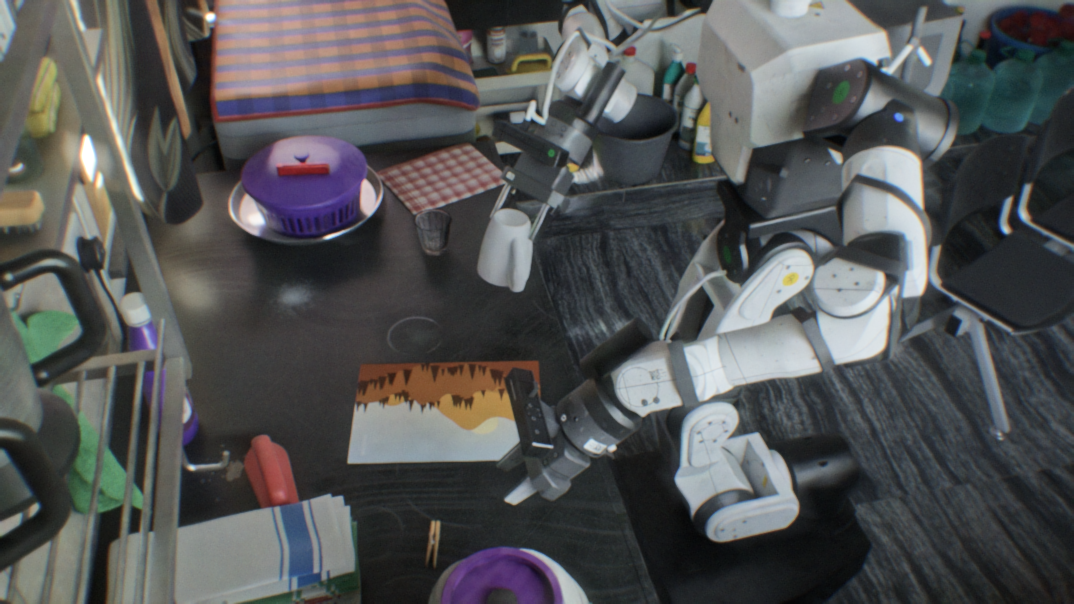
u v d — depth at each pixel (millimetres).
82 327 721
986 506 2430
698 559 2115
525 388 1223
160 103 1606
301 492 1438
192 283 1783
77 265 687
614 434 1209
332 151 1901
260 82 2103
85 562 676
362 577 1333
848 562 2116
